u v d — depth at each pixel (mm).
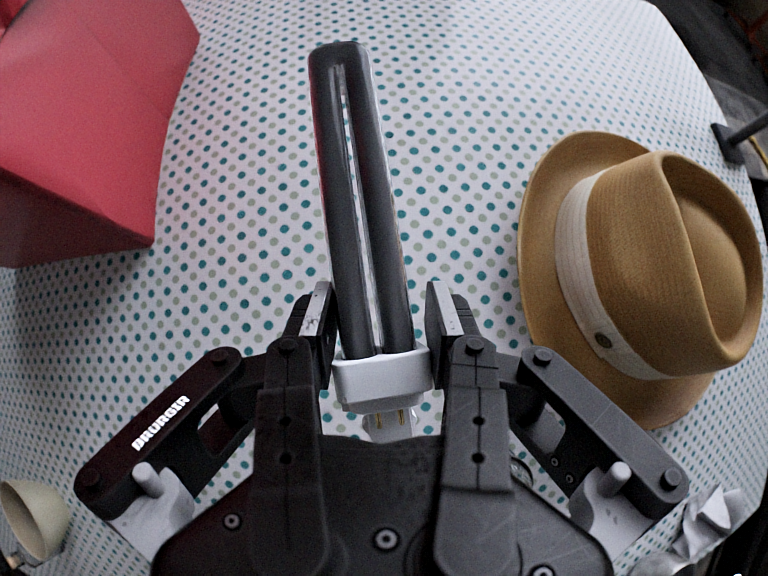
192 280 261
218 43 297
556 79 290
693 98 297
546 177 266
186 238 266
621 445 57
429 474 58
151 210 256
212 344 254
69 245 218
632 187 181
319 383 102
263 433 60
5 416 237
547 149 277
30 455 232
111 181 196
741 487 223
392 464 61
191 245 265
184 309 258
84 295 259
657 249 166
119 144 202
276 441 58
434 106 282
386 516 51
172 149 278
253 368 90
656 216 164
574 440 68
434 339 111
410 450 64
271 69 289
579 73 292
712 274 157
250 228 267
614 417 64
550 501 236
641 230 177
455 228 266
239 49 295
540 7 308
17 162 103
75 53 127
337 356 128
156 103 247
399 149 276
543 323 252
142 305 258
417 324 257
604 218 203
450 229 266
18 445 233
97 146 175
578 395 72
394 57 290
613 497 53
